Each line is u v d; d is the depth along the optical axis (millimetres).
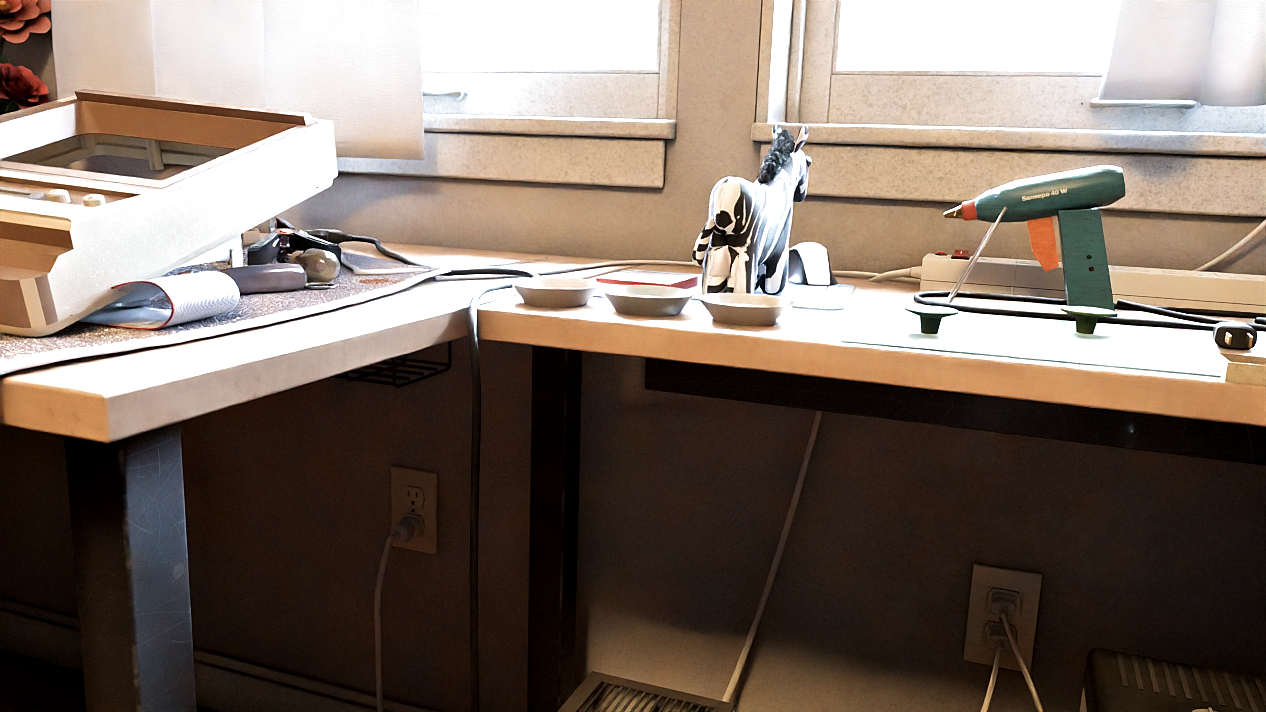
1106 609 1038
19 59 1447
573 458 1133
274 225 941
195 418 1446
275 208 759
